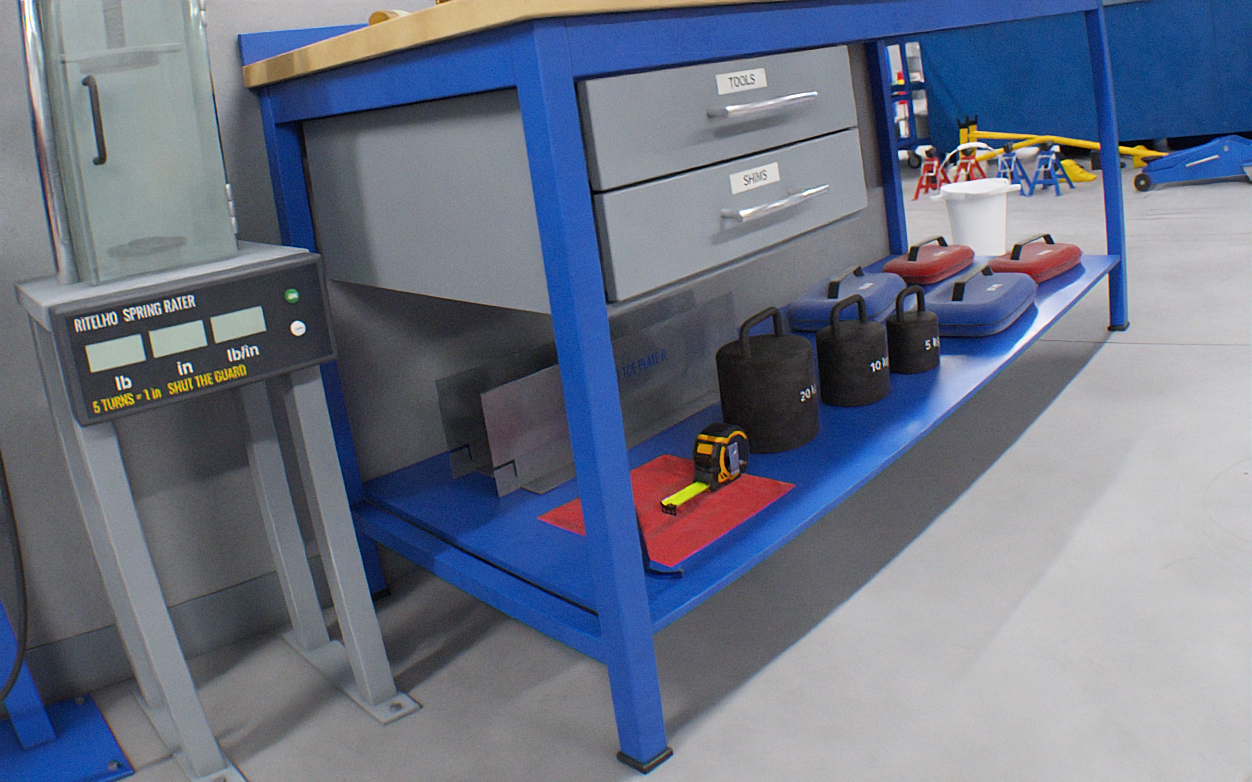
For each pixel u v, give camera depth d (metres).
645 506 1.210
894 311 1.941
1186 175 3.366
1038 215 3.484
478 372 1.451
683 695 1.022
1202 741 0.680
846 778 0.796
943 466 1.538
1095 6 1.960
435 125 1.084
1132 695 0.784
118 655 1.126
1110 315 2.009
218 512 1.271
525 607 1.012
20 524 1.078
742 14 1.067
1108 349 1.893
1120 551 1.089
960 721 0.841
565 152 0.875
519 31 0.880
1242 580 0.911
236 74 1.366
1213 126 3.948
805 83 1.137
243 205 1.355
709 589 0.964
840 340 1.446
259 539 1.307
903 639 1.042
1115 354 1.850
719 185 1.016
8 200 1.131
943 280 2.112
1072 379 1.781
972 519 1.318
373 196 1.222
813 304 1.915
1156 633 0.876
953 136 5.139
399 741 0.983
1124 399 1.603
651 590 0.981
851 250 2.375
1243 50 3.784
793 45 1.127
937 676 0.941
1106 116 1.985
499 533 1.188
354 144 1.244
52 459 1.124
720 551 1.048
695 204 0.988
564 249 0.869
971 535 1.269
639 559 0.894
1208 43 3.927
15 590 1.054
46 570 1.089
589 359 0.873
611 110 0.920
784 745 0.881
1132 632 0.896
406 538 1.231
